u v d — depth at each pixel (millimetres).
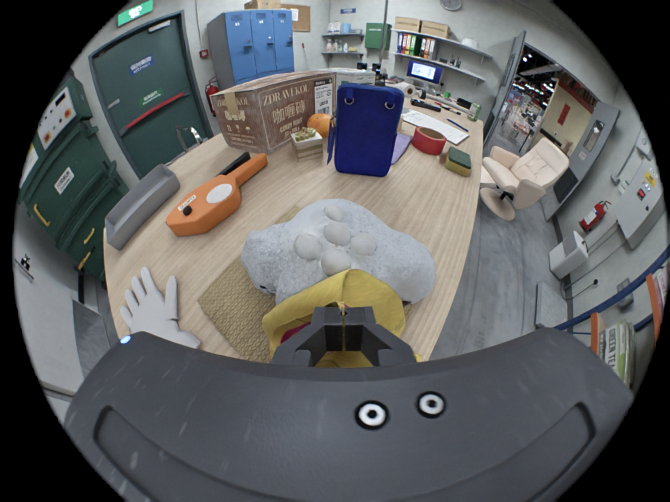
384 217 306
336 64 2376
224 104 324
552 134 1843
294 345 66
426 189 356
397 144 447
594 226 809
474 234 1429
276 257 187
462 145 523
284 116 377
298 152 372
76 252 530
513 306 1066
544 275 1212
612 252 482
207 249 262
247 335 196
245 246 208
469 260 1281
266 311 213
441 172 399
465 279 1193
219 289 224
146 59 510
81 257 591
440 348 946
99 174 568
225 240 272
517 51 618
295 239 175
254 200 322
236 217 299
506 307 1066
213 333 196
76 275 643
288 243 186
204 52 951
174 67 860
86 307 608
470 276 1206
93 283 912
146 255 249
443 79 1756
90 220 622
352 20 1541
